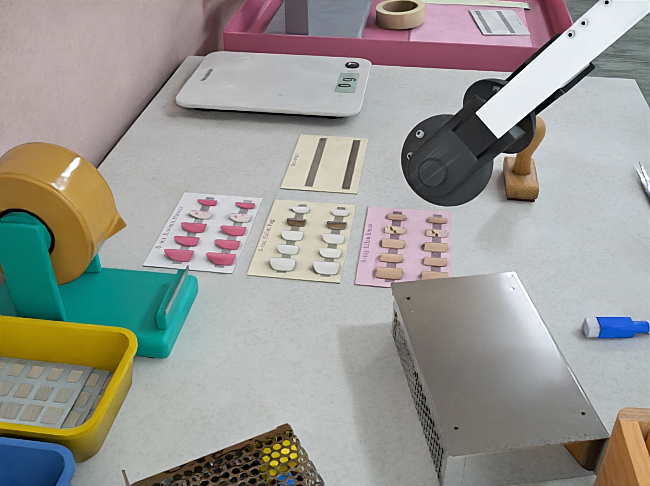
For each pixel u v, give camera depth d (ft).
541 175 2.435
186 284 1.831
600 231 2.165
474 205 2.283
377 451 1.508
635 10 0.747
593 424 1.402
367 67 3.054
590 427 1.396
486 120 0.898
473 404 1.445
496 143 0.913
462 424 1.403
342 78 2.955
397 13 3.813
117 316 1.756
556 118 2.790
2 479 1.406
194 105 2.766
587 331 1.775
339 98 2.799
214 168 2.477
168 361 1.724
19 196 1.563
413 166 0.974
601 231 2.165
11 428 1.391
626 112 2.834
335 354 1.742
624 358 1.729
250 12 3.884
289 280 1.975
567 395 1.464
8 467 1.388
